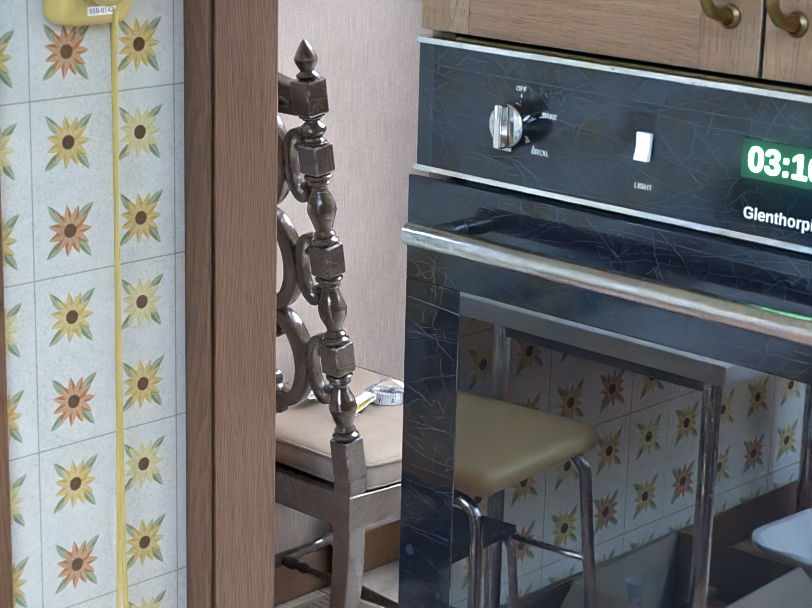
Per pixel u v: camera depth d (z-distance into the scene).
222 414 3.145
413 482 1.932
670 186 1.667
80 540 3.063
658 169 1.673
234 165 3.055
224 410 3.146
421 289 1.878
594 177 1.723
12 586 2.968
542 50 1.763
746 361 1.630
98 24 2.888
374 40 3.945
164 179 3.038
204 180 3.032
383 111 4.005
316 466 3.536
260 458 3.226
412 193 1.864
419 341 1.892
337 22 3.861
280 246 3.372
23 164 2.842
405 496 1.944
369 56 3.944
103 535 3.095
